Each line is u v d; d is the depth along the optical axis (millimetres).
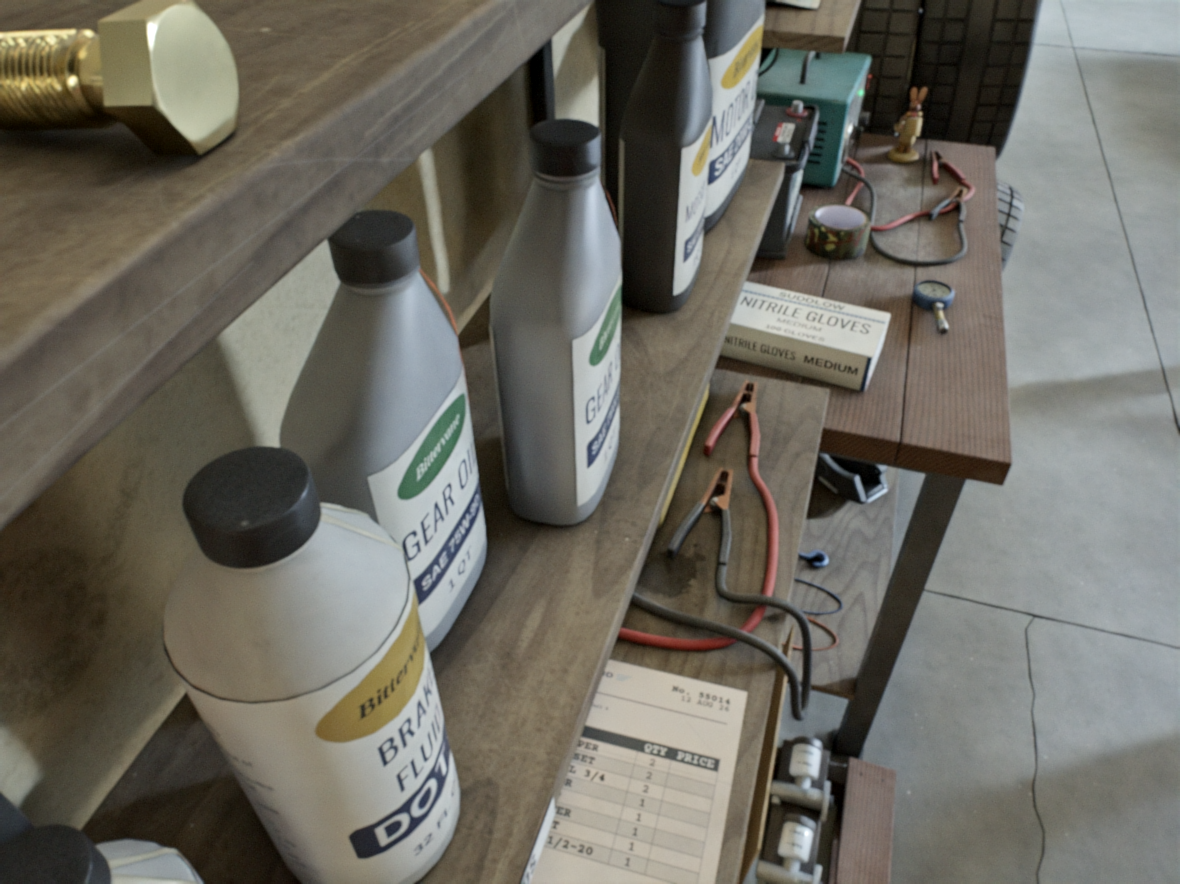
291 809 328
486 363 696
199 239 120
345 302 394
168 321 117
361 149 153
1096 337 2955
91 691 473
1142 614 2092
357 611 289
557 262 463
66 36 127
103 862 257
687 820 719
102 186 124
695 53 655
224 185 124
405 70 163
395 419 390
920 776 1792
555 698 468
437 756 368
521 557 543
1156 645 2025
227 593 276
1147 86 4708
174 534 512
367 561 299
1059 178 3874
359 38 173
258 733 291
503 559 542
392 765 332
